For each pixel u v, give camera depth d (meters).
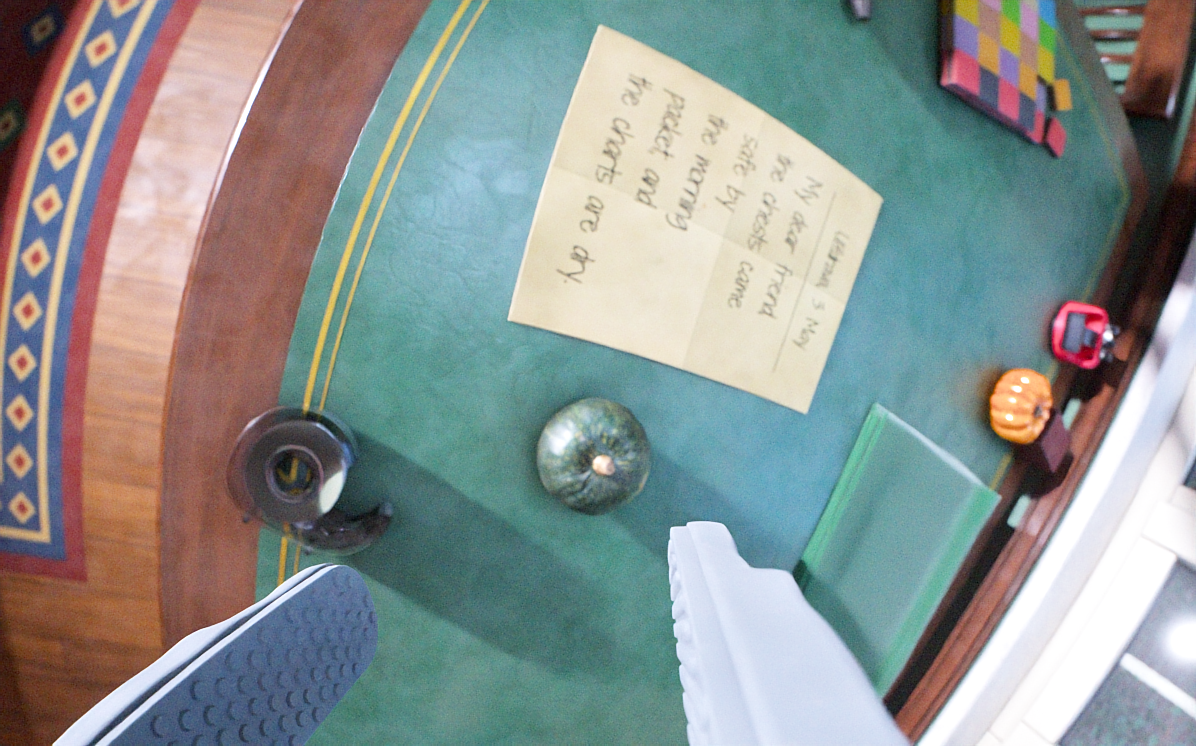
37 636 0.679
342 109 0.143
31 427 0.502
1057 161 0.321
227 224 0.149
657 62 0.187
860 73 0.225
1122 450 0.476
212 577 0.240
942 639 0.696
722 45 0.191
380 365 0.231
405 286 0.214
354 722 0.343
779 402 0.362
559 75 0.176
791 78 0.216
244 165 0.136
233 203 0.145
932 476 0.481
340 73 0.131
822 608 0.515
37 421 0.506
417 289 0.218
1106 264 0.434
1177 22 0.233
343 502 0.261
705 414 0.342
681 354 0.308
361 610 0.098
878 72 0.227
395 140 0.166
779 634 0.050
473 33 0.144
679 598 0.065
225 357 0.186
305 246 0.177
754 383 0.343
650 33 0.175
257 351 0.193
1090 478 0.510
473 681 0.376
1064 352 0.457
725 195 0.254
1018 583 0.602
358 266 0.196
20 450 0.505
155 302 0.555
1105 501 0.513
